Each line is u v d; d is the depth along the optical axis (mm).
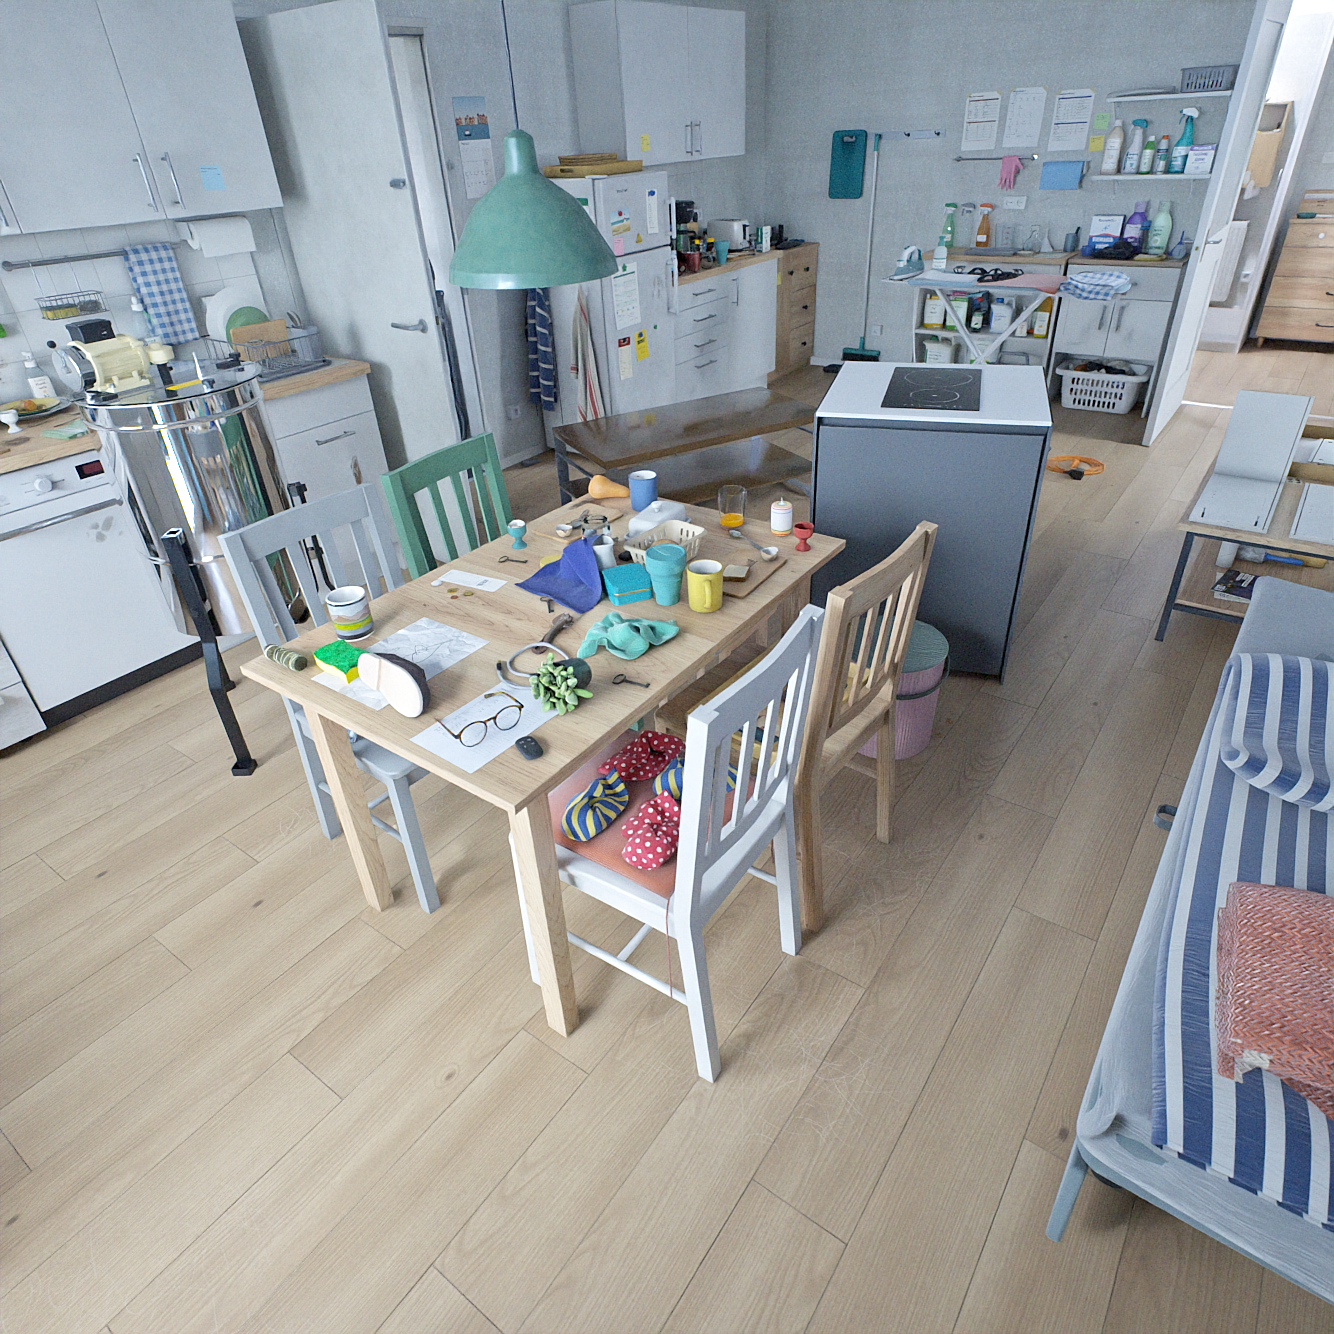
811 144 6020
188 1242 1573
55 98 2660
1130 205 5124
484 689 1694
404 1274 1511
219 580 2487
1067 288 4144
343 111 3058
